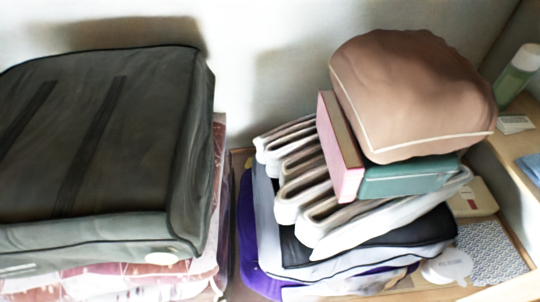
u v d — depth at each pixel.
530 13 0.901
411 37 0.462
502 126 0.835
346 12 0.903
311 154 0.672
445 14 0.941
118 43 0.910
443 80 0.393
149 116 0.545
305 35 0.953
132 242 0.436
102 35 0.885
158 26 0.880
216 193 0.704
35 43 0.884
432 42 0.455
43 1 0.792
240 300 0.969
